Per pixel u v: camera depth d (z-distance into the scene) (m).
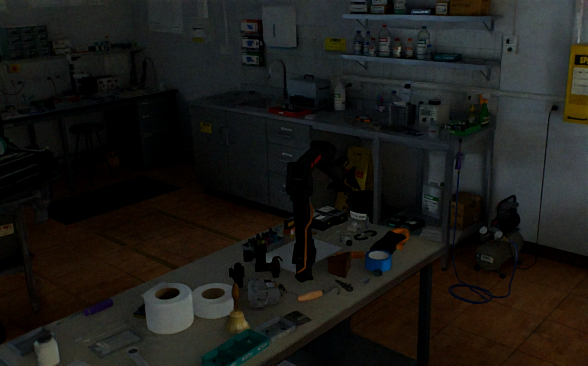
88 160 6.060
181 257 4.469
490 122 4.309
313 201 4.816
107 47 6.391
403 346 3.321
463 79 4.378
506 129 4.264
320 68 5.232
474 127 4.123
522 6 3.984
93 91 6.429
